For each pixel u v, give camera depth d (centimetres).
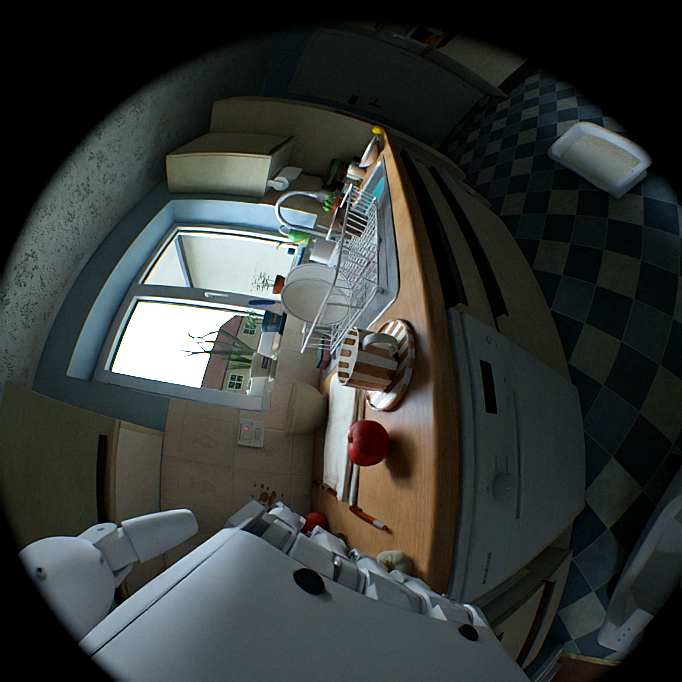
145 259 77.3
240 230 108.2
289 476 71.5
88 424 25.8
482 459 26.0
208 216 94.3
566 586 41.8
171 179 61.9
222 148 59.7
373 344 29.8
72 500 18.2
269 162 73.6
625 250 33.3
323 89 86.6
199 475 59.2
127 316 71.2
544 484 33.1
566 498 38.0
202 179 71.7
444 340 26.8
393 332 34.3
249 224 108.5
